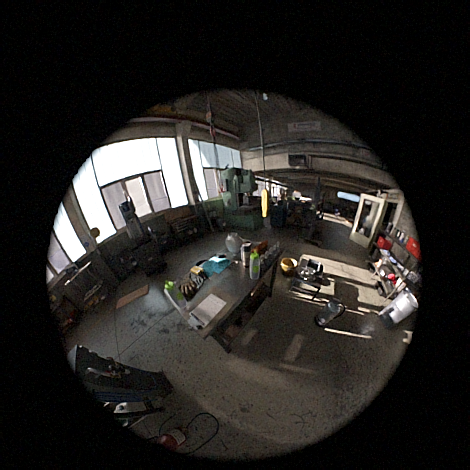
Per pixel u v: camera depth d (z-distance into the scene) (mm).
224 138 2937
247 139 3291
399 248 983
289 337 1089
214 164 3592
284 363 876
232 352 1054
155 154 1823
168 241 3227
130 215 1622
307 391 587
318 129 1355
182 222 3597
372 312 931
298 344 1000
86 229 1239
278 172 6205
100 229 1689
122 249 2332
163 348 1090
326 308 945
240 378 825
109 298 1906
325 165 2362
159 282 2183
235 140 3369
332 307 876
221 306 643
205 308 642
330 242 2865
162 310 1580
